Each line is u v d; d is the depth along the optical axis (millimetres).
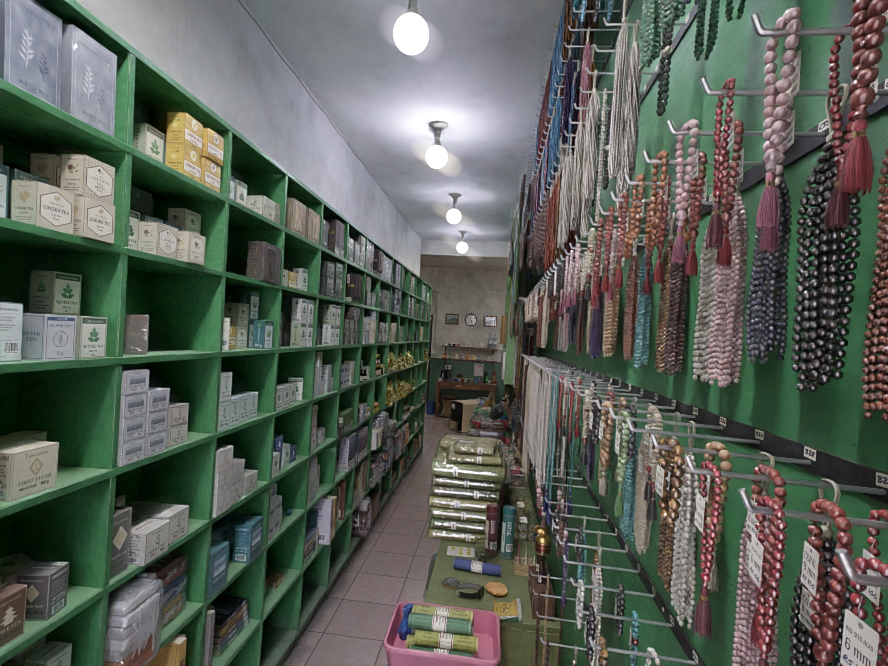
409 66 2556
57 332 1061
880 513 288
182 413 1515
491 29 2214
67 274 1159
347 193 3666
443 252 7208
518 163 3867
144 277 1664
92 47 1118
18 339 1000
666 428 801
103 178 1149
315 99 2964
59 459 1244
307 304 2429
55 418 1245
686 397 727
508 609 1763
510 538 2163
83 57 1096
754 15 314
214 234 1666
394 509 4574
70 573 1241
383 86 2778
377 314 3874
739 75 627
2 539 1242
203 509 1675
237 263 2010
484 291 10010
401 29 1877
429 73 2612
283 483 2574
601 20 1632
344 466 3271
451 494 2311
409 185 4607
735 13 652
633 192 626
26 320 1038
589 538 1331
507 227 6124
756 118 577
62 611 1133
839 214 305
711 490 455
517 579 1994
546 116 2073
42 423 1249
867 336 327
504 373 4616
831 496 416
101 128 1150
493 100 2866
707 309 595
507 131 3282
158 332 1692
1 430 1220
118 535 1288
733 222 523
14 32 960
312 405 2563
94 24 1110
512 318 3621
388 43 2366
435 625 1537
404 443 5134
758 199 559
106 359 1187
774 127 307
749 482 543
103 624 1239
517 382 3525
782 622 474
